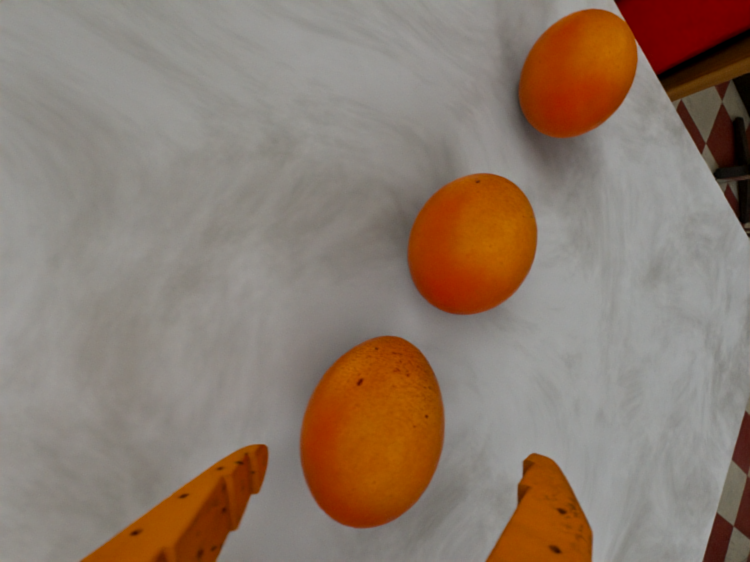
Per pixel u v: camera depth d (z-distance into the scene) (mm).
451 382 150
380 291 134
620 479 206
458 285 106
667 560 231
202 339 108
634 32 540
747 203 1935
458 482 153
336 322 127
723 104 1874
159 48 102
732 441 272
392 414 91
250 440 114
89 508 96
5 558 89
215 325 109
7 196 88
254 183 114
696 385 245
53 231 92
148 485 102
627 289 207
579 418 189
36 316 91
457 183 116
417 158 141
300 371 121
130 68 99
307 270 122
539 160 172
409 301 140
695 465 246
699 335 246
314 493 95
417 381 99
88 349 95
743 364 278
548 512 64
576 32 130
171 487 105
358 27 129
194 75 106
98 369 96
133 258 100
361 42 129
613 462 203
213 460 110
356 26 128
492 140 158
